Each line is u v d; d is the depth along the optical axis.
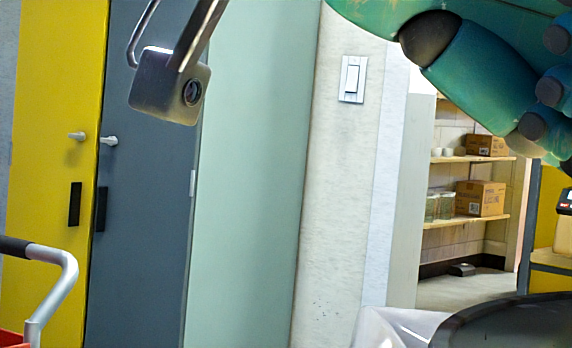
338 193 2.833
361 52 2.786
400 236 2.774
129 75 2.580
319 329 2.874
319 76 2.856
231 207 2.617
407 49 0.360
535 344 0.241
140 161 2.567
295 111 2.796
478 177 7.645
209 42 2.468
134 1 2.566
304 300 2.897
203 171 2.508
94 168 2.653
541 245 6.446
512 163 7.738
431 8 0.354
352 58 2.794
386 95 2.741
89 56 2.649
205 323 2.588
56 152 2.717
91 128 2.650
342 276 2.831
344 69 2.807
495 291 6.911
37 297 2.765
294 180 2.833
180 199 2.503
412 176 2.787
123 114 2.593
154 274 2.551
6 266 2.825
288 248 2.850
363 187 2.791
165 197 2.528
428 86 2.802
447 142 7.155
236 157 2.608
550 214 6.428
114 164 2.612
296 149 2.822
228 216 2.611
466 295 6.678
